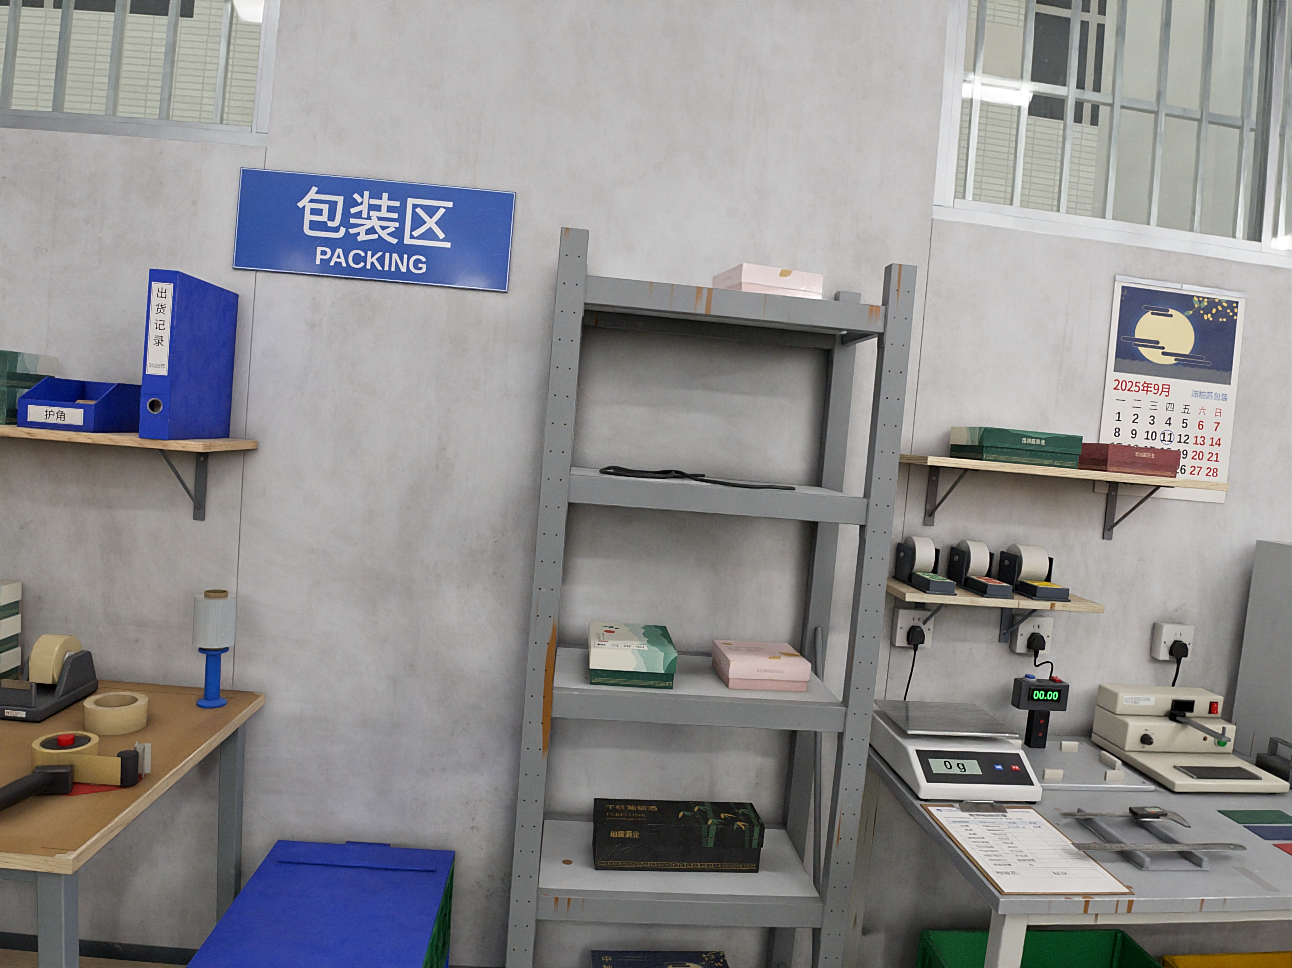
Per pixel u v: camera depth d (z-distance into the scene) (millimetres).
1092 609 1803
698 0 1850
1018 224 1978
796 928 2003
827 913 1616
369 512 1859
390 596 1874
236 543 1839
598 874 1668
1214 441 2014
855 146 1899
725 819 1738
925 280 1932
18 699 1532
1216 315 1995
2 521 1792
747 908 1606
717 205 1882
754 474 1926
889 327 1554
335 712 1879
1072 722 2030
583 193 1856
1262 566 1958
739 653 1714
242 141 1820
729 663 1656
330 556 1858
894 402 1564
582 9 1830
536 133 1839
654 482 1541
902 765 1654
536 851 1560
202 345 1650
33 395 1587
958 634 1990
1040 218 1995
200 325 1633
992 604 1783
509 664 1906
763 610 1947
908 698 1990
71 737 1347
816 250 1906
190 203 1786
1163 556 2024
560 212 1854
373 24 1795
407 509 1866
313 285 1819
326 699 1876
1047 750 1868
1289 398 2028
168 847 1866
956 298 1940
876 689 1982
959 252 1934
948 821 1478
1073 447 1779
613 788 1943
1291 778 1736
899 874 2016
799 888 1675
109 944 1868
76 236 1769
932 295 1935
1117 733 1870
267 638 1857
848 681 1604
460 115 1823
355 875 1743
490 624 1897
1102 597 2016
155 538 1823
